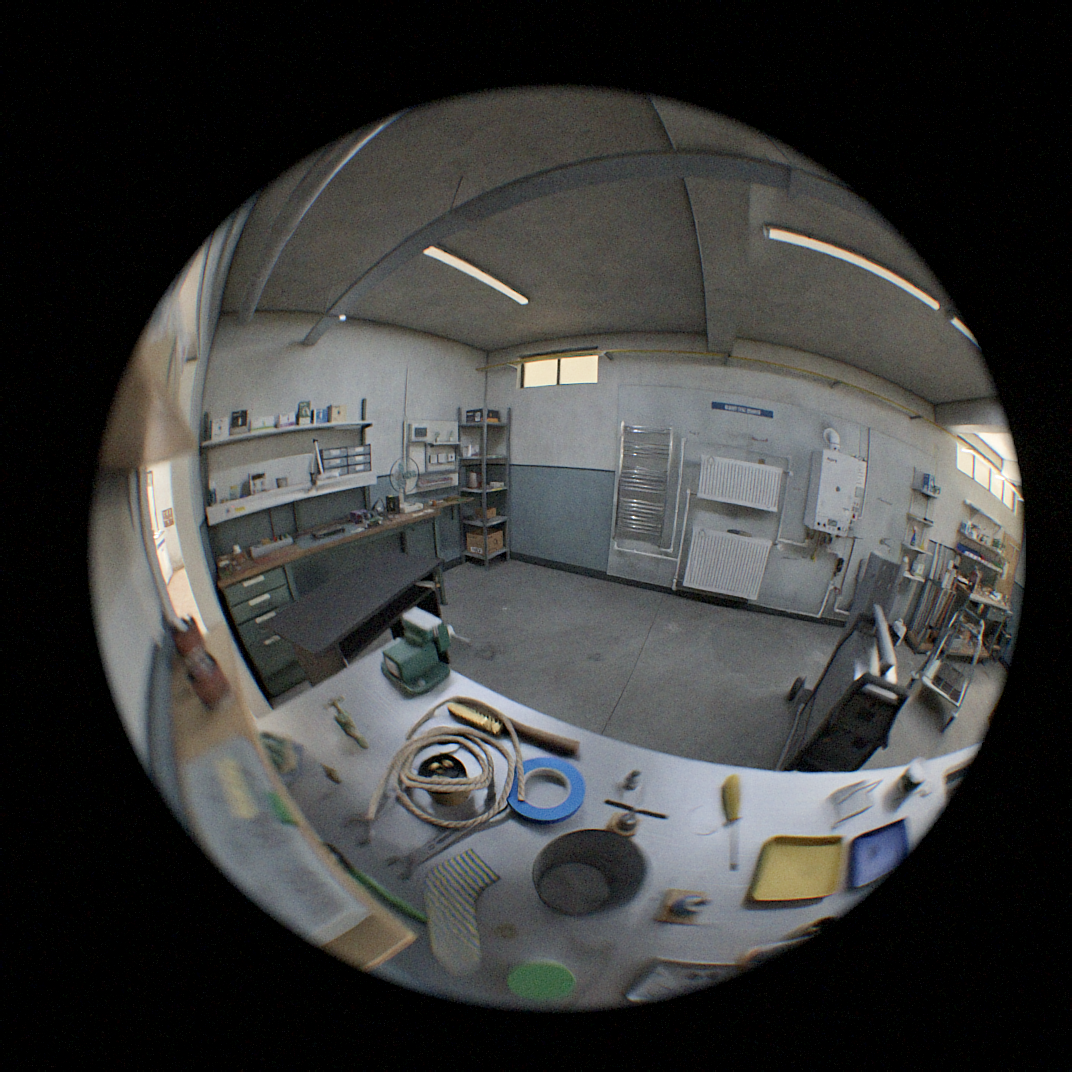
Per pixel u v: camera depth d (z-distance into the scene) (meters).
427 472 2.842
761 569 2.372
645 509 2.915
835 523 1.783
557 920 0.148
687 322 1.954
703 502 2.621
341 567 2.184
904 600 1.586
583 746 0.479
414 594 1.593
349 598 1.214
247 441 1.177
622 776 0.408
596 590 3.119
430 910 0.130
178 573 2.158
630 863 0.169
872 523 1.739
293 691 1.294
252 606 1.065
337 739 0.394
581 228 0.900
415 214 0.620
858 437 1.621
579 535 3.357
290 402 1.412
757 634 2.235
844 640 0.945
